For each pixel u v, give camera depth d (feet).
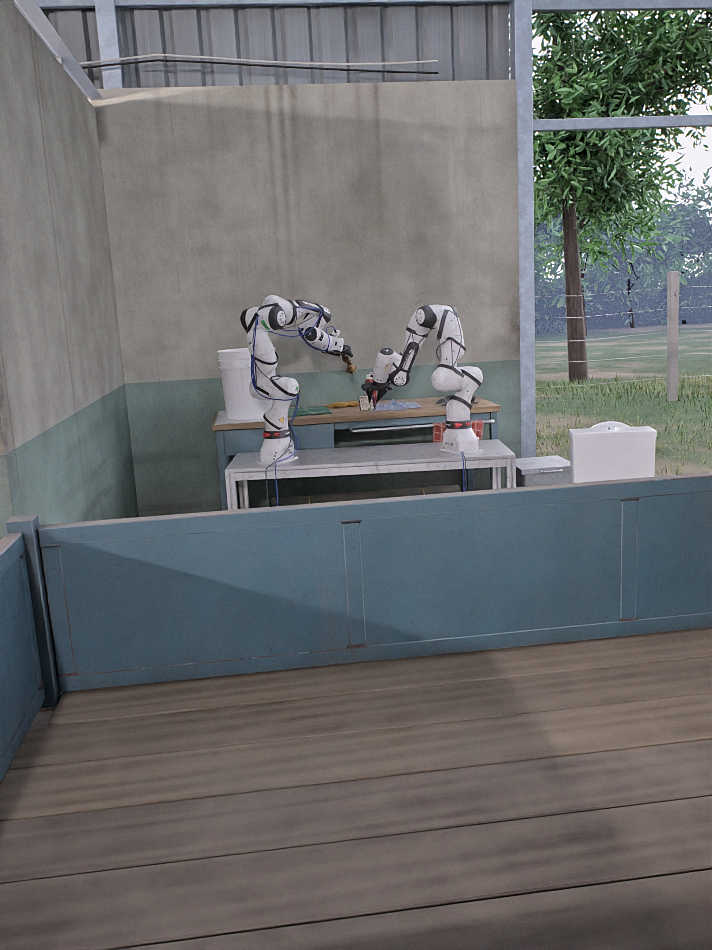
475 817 3.975
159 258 15.362
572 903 3.384
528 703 5.058
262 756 4.612
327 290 15.845
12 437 8.322
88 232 13.218
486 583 5.716
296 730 4.881
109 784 4.415
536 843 3.762
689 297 108.793
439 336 12.998
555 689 5.219
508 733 4.718
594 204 43.605
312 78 15.525
